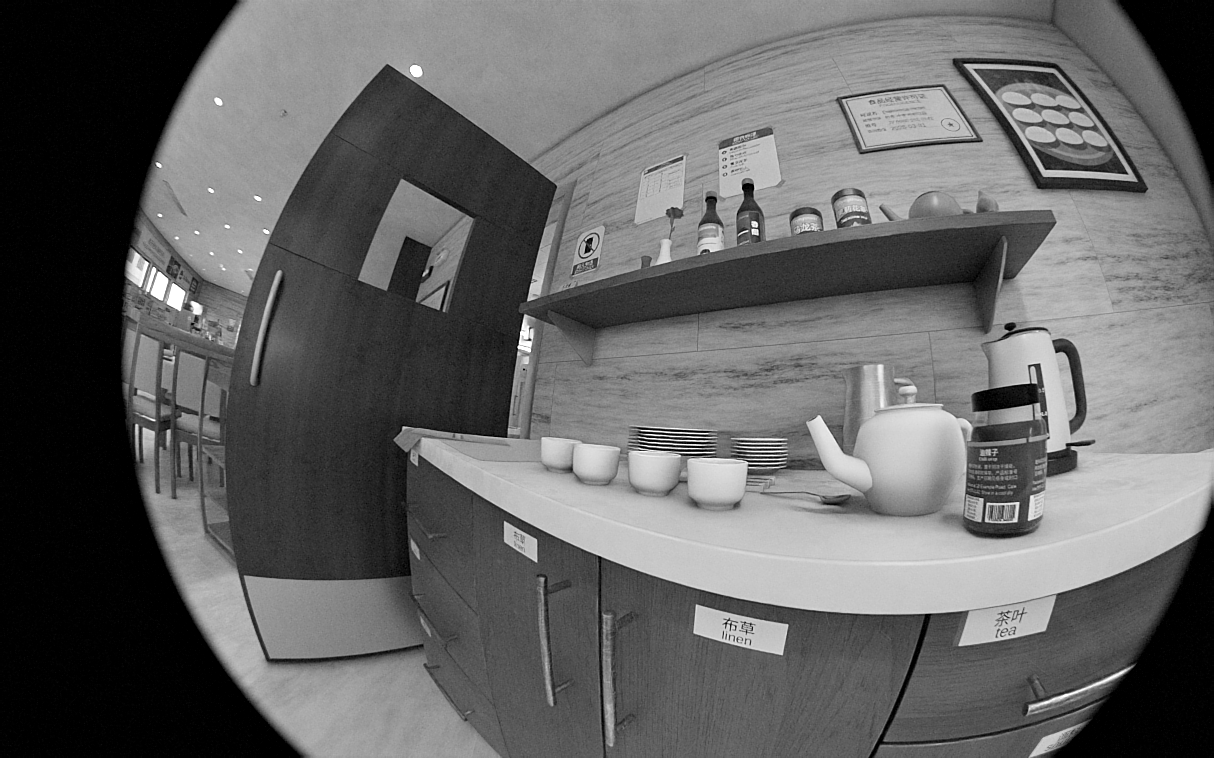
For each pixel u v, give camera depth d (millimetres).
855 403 509
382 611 530
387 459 725
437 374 934
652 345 982
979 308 538
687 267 670
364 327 702
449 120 910
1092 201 340
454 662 389
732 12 959
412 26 754
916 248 488
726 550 204
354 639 390
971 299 552
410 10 659
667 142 1218
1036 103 427
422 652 570
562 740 221
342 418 610
